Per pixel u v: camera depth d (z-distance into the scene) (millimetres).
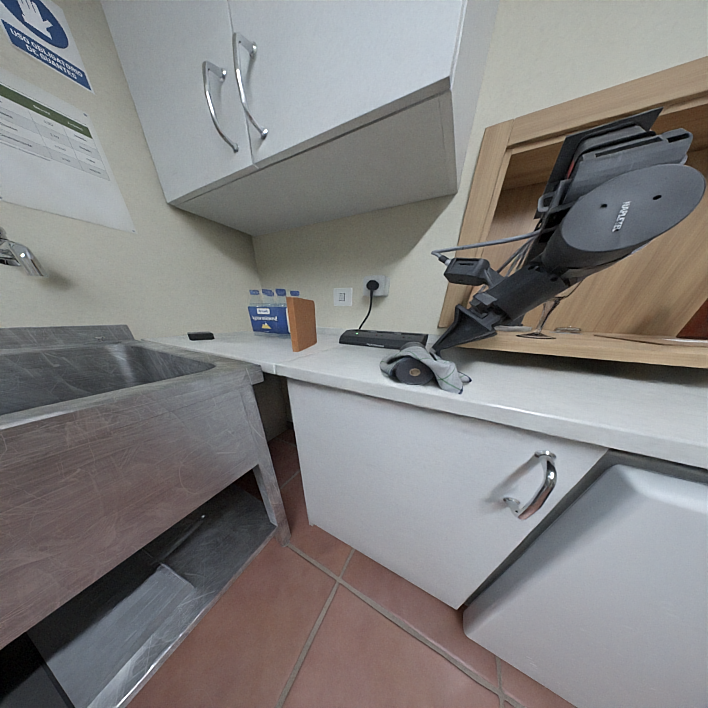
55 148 437
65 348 463
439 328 663
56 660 364
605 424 188
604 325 592
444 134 343
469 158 475
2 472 171
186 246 673
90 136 470
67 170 456
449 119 317
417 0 247
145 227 582
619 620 267
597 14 340
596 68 360
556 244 160
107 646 380
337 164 419
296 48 317
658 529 202
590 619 288
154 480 272
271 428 1226
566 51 366
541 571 297
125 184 532
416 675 446
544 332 557
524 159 456
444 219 542
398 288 669
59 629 398
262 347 533
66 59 423
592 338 424
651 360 285
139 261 589
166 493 290
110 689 339
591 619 287
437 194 515
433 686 433
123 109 500
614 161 161
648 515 201
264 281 922
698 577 204
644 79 338
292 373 360
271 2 308
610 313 577
